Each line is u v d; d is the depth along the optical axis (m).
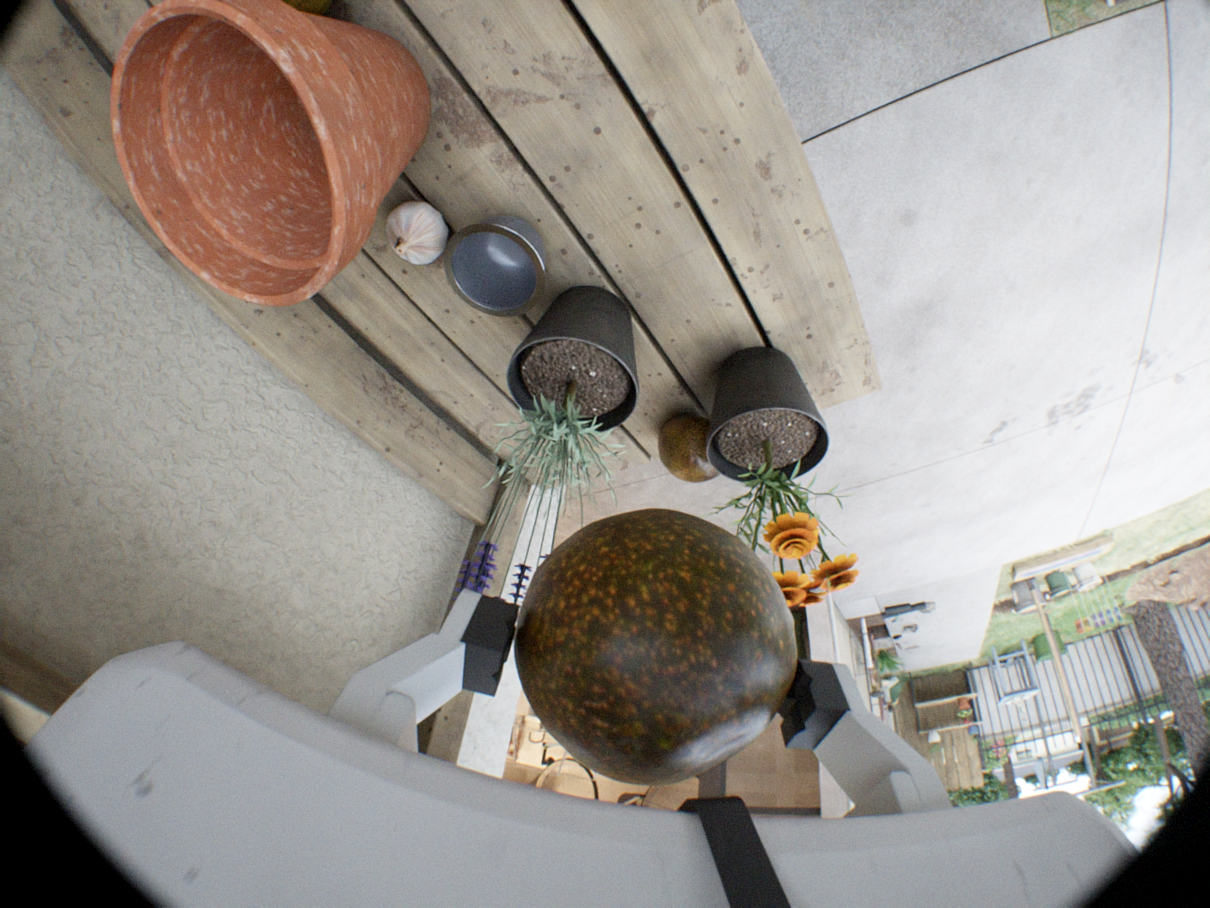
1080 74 0.736
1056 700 3.635
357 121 0.188
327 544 0.437
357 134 0.190
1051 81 0.774
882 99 0.919
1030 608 2.527
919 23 0.781
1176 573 2.385
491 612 0.095
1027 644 3.880
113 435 0.282
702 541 0.100
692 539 0.100
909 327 1.349
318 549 0.426
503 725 0.504
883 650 3.860
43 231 0.247
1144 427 1.466
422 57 0.282
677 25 0.256
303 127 0.299
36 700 0.097
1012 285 1.176
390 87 0.232
